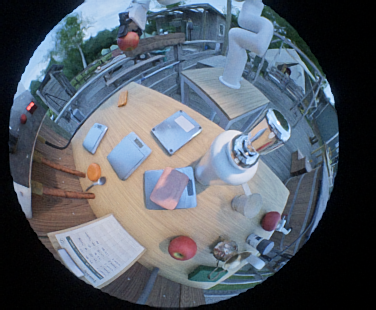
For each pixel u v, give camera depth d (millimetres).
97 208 202
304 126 1071
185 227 179
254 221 149
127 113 356
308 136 886
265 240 64
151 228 182
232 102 325
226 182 92
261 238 82
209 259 114
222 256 84
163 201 176
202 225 177
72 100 425
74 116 927
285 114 1318
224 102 326
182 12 1955
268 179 197
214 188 218
